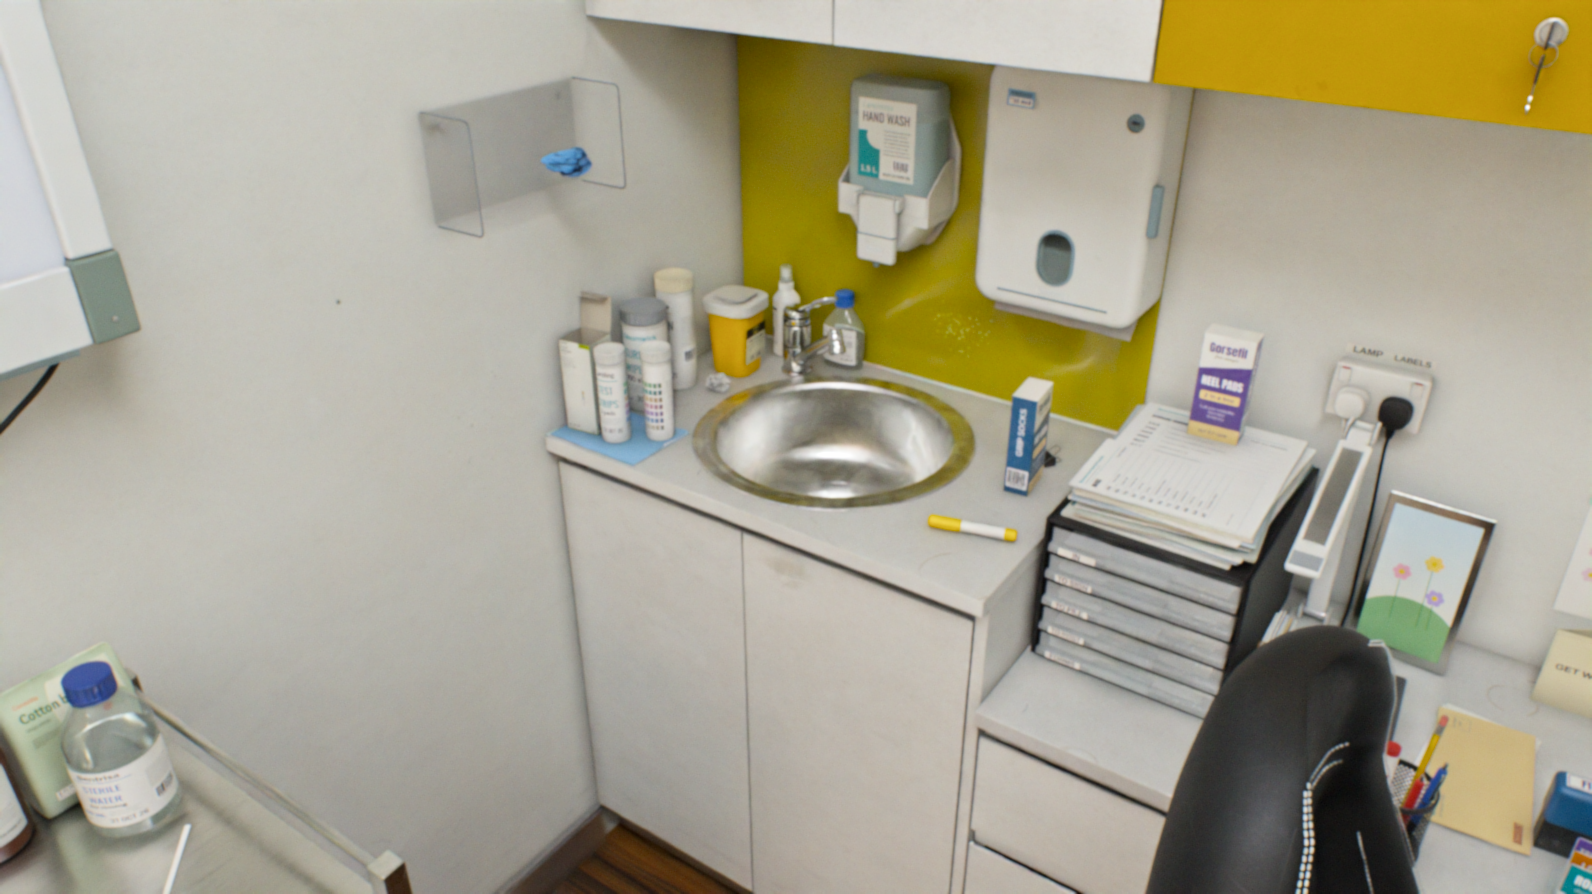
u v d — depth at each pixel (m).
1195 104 1.535
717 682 1.821
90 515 1.238
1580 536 1.476
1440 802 1.349
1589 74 0.994
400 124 1.423
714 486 1.654
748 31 1.471
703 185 1.944
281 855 1.138
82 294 1.055
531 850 2.060
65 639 1.253
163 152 1.197
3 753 1.180
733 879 2.025
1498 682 1.542
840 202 1.810
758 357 1.986
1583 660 1.456
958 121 1.736
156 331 1.243
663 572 1.787
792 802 1.834
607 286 1.816
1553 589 1.521
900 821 1.700
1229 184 1.552
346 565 1.542
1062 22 1.237
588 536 1.862
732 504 1.611
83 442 1.211
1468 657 1.588
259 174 1.290
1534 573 1.527
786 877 1.928
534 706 1.955
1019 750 1.559
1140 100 1.465
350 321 1.442
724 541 1.674
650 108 1.785
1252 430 1.600
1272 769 0.728
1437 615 1.536
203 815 1.184
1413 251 1.455
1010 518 1.578
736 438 1.889
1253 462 1.521
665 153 1.842
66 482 1.208
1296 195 1.508
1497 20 1.017
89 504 1.234
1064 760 1.438
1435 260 1.445
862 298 1.972
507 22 1.514
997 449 1.750
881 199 1.742
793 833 1.866
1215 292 1.622
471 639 1.781
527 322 1.694
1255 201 1.541
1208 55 1.166
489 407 1.678
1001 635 1.505
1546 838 1.307
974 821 1.607
